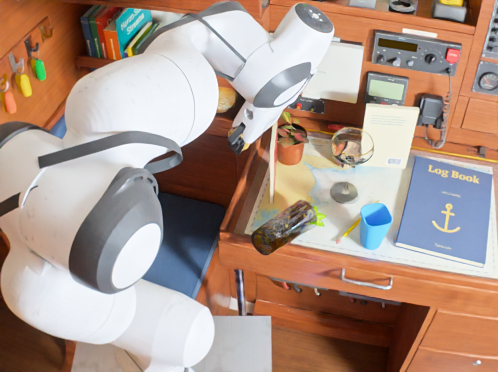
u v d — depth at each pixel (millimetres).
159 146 519
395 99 1396
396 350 1606
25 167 450
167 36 623
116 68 496
